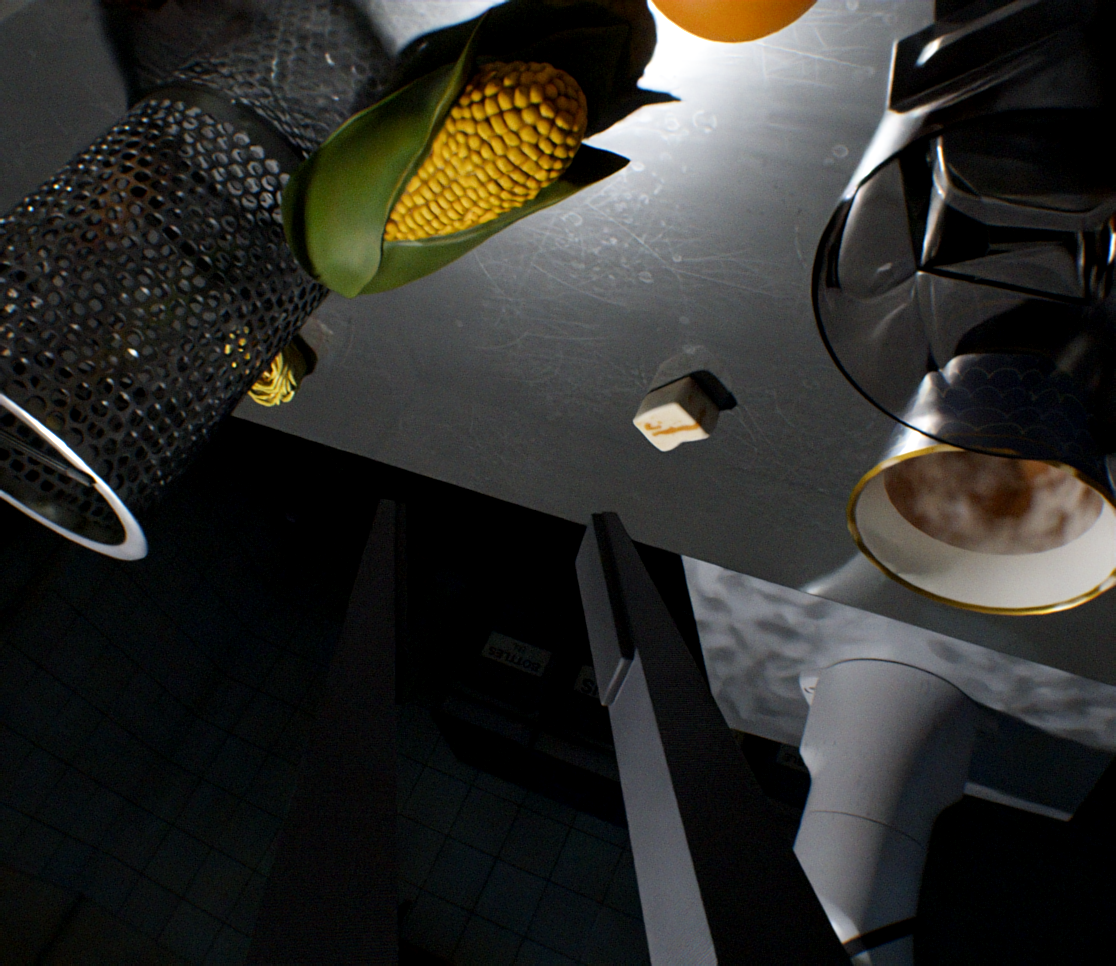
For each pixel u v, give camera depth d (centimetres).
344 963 8.9
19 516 199.7
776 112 24.9
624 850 221.4
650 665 13.1
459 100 24.1
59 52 35.5
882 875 65.2
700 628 84.5
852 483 36.5
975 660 68.8
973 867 173.2
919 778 69.8
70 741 208.9
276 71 31.5
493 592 273.0
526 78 23.5
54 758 205.1
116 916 222.2
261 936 8.9
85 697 210.3
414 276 30.1
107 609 210.3
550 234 32.6
